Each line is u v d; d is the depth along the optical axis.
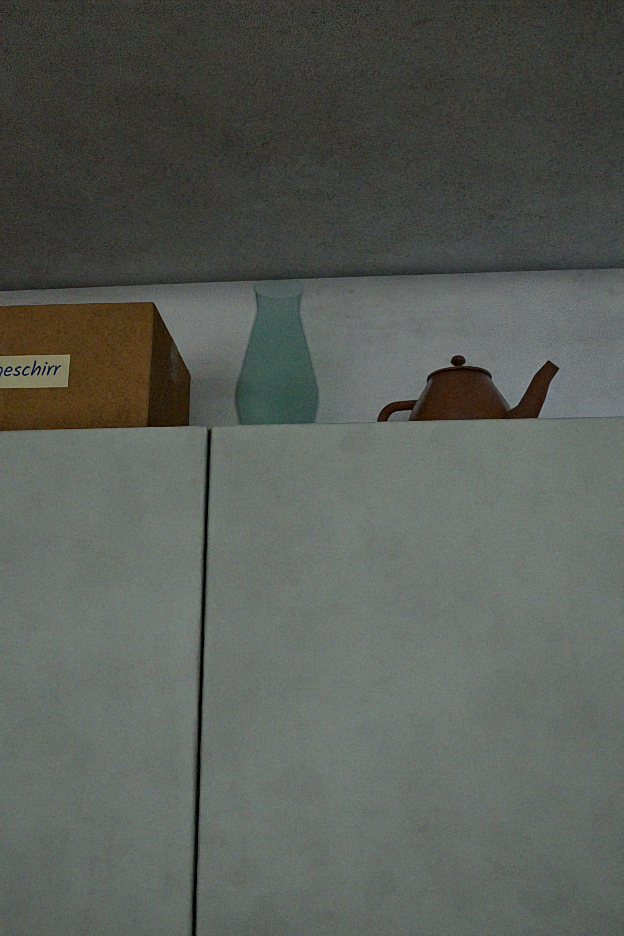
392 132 1.021
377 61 0.906
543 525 0.899
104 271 1.358
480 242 1.268
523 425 0.928
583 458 0.913
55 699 0.897
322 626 0.892
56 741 0.886
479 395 1.067
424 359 1.329
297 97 0.962
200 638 0.904
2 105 0.973
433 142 1.039
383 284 1.367
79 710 0.892
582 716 0.848
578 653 0.863
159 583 0.918
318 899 0.826
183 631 0.903
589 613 0.872
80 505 0.948
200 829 0.852
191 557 0.923
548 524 0.899
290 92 0.954
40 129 1.015
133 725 0.883
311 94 0.957
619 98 0.957
